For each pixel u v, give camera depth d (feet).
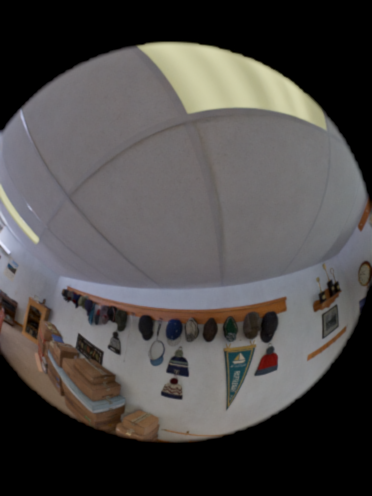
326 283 1.264
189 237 1.784
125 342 3.027
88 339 3.356
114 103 0.441
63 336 3.659
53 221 1.857
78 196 1.344
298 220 1.104
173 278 3.112
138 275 3.297
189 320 2.689
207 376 1.593
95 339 3.313
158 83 0.301
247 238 1.620
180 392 1.323
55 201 1.402
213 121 0.588
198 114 0.554
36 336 2.745
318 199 0.689
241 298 2.820
